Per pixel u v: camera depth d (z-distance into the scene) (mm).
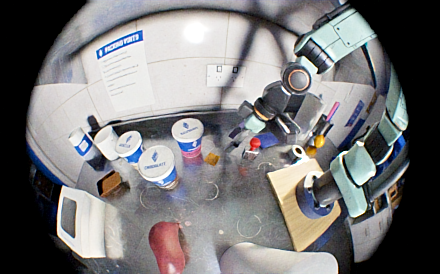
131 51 224
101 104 311
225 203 292
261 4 111
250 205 289
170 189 306
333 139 1131
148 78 320
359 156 114
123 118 403
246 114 203
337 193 163
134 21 146
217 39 272
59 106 163
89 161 274
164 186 277
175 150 406
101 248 106
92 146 285
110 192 250
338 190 160
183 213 263
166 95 391
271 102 162
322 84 441
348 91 481
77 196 129
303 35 75
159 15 163
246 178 349
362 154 107
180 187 314
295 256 58
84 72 172
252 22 227
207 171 359
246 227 245
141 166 234
